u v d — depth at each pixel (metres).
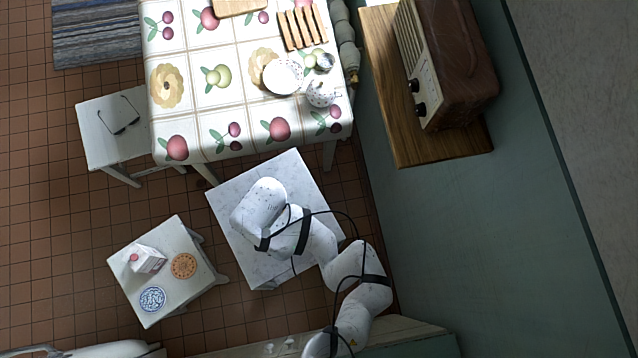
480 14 0.742
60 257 2.024
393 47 0.835
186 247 1.607
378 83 0.814
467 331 1.105
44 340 1.925
